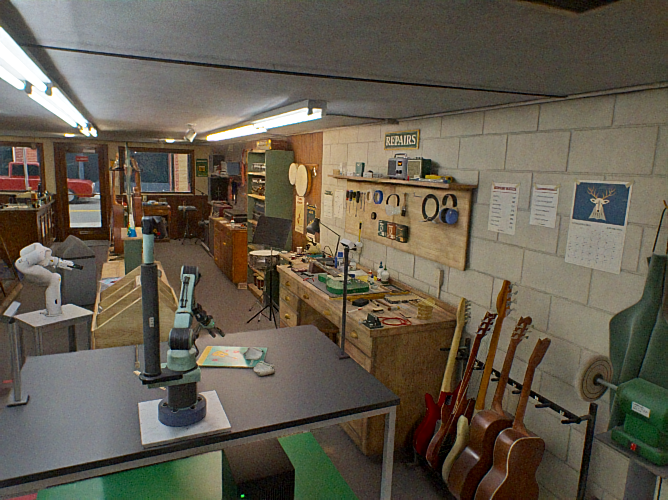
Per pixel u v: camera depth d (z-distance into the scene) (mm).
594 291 2151
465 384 2674
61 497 2220
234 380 2024
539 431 2471
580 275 2214
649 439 1626
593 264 2148
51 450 1499
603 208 2093
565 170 2267
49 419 1674
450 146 3048
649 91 1895
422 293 3346
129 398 1840
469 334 2950
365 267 4124
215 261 7950
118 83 2281
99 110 3645
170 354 1624
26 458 1455
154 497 2242
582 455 2178
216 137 5478
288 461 2049
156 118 4180
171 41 1432
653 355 1823
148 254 1509
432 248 3214
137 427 1644
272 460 2052
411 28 1209
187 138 4699
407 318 2923
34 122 5282
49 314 3419
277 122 3138
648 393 1633
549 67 1598
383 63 1629
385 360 2796
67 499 2208
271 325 5342
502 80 1856
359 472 2833
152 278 1519
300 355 2313
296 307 3925
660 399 1595
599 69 1601
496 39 1282
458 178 2987
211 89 2365
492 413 2396
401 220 3557
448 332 2957
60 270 5647
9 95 2909
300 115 2717
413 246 3423
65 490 2267
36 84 1822
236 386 1970
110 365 2126
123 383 1961
